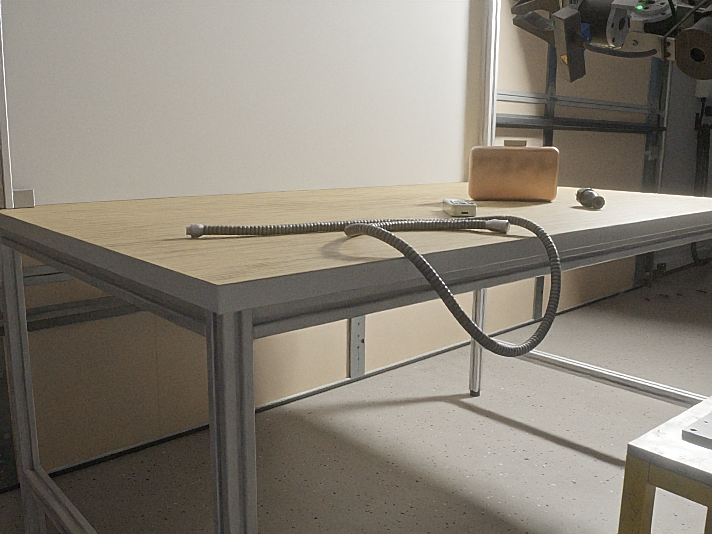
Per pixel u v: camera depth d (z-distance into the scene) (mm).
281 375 2248
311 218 1155
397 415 2187
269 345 2194
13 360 1304
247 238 919
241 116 1616
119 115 1419
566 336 3089
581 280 3602
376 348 2552
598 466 1846
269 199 1504
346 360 2450
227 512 688
